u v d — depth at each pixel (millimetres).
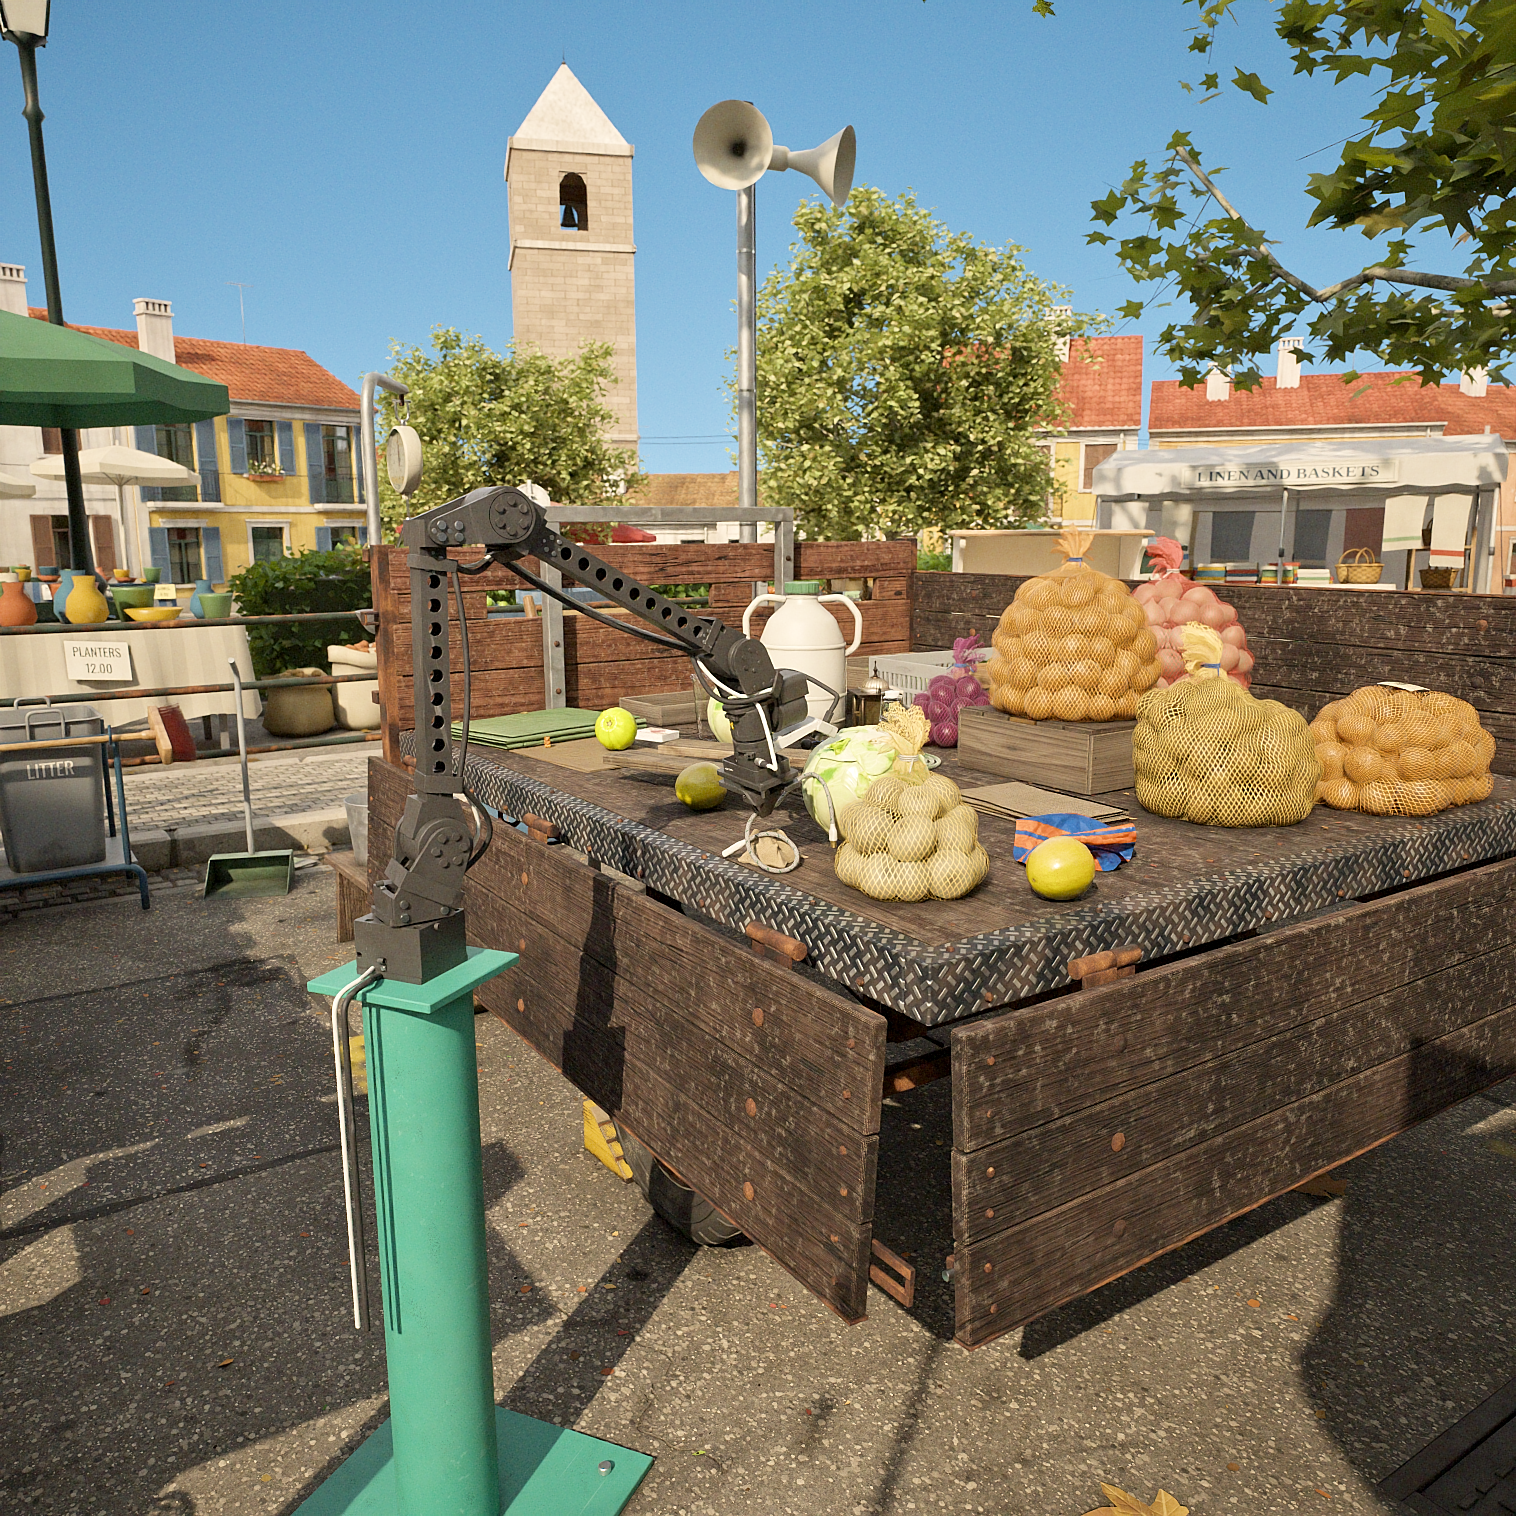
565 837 2138
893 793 1599
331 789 5575
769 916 1607
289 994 3434
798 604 2793
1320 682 2633
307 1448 1739
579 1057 1940
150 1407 1822
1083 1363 1907
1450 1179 2436
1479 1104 2749
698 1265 2165
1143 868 1716
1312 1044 1641
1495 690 2334
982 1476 1682
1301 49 5418
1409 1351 1931
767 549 3400
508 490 1392
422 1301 1469
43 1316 2034
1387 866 1851
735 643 1635
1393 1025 1753
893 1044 3083
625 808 2093
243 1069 2959
